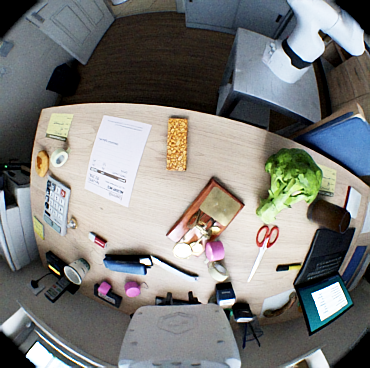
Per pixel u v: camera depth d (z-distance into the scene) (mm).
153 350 55
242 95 408
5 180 344
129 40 963
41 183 364
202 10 654
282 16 426
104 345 223
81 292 407
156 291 376
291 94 374
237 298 367
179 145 316
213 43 940
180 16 898
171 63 987
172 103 1028
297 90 370
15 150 667
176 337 73
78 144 343
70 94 1022
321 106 935
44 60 552
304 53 204
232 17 670
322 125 268
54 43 515
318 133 291
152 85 1017
